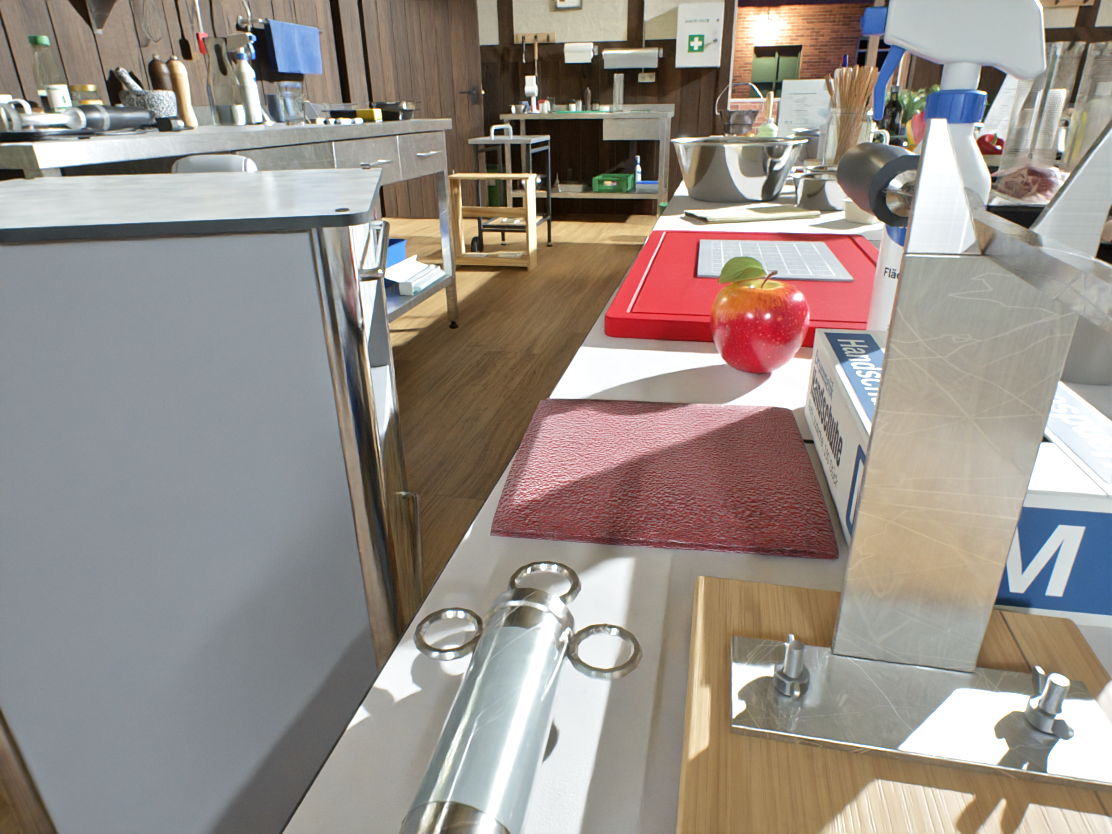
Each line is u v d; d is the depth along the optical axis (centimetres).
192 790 74.4
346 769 24.5
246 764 74.5
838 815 20.5
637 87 612.9
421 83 601.1
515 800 20.3
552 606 27.2
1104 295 13.2
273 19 274.4
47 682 65.8
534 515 38.1
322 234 54.6
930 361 20.9
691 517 37.6
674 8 583.1
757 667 25.3
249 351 57.6
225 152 170.2
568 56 602.0
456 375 271.7
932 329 20.5
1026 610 30.8
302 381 59.5
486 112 647.9
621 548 36.4
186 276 54.4
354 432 61.6
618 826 22.4
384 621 70.1
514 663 24.3
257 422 60.1
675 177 636.0
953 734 22.5
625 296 75.9
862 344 45.7
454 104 603.4
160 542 62.6
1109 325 13.0
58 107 173.6
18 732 67.3
